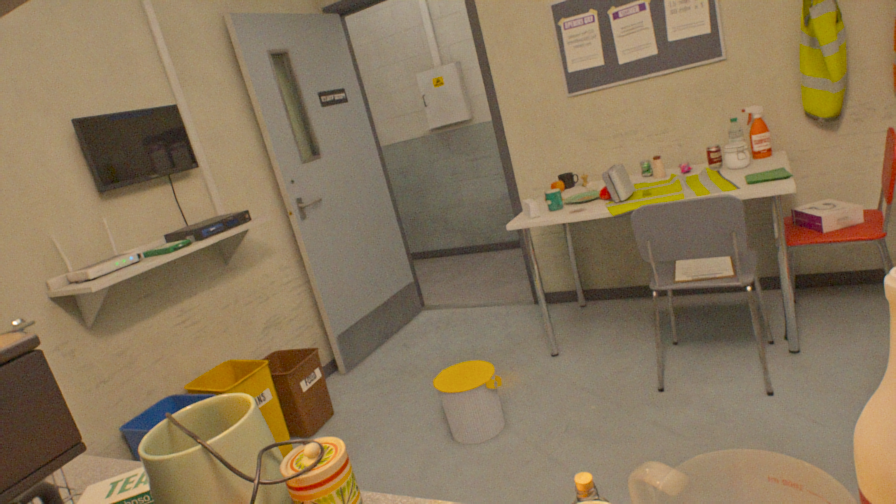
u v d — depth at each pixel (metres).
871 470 0.361
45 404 0.548
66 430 0.562
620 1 2.926
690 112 2.965
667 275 2.416
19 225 2.124
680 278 2.337
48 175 2.228
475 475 2.196
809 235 2.443
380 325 3.715
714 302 3.090
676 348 2.727
